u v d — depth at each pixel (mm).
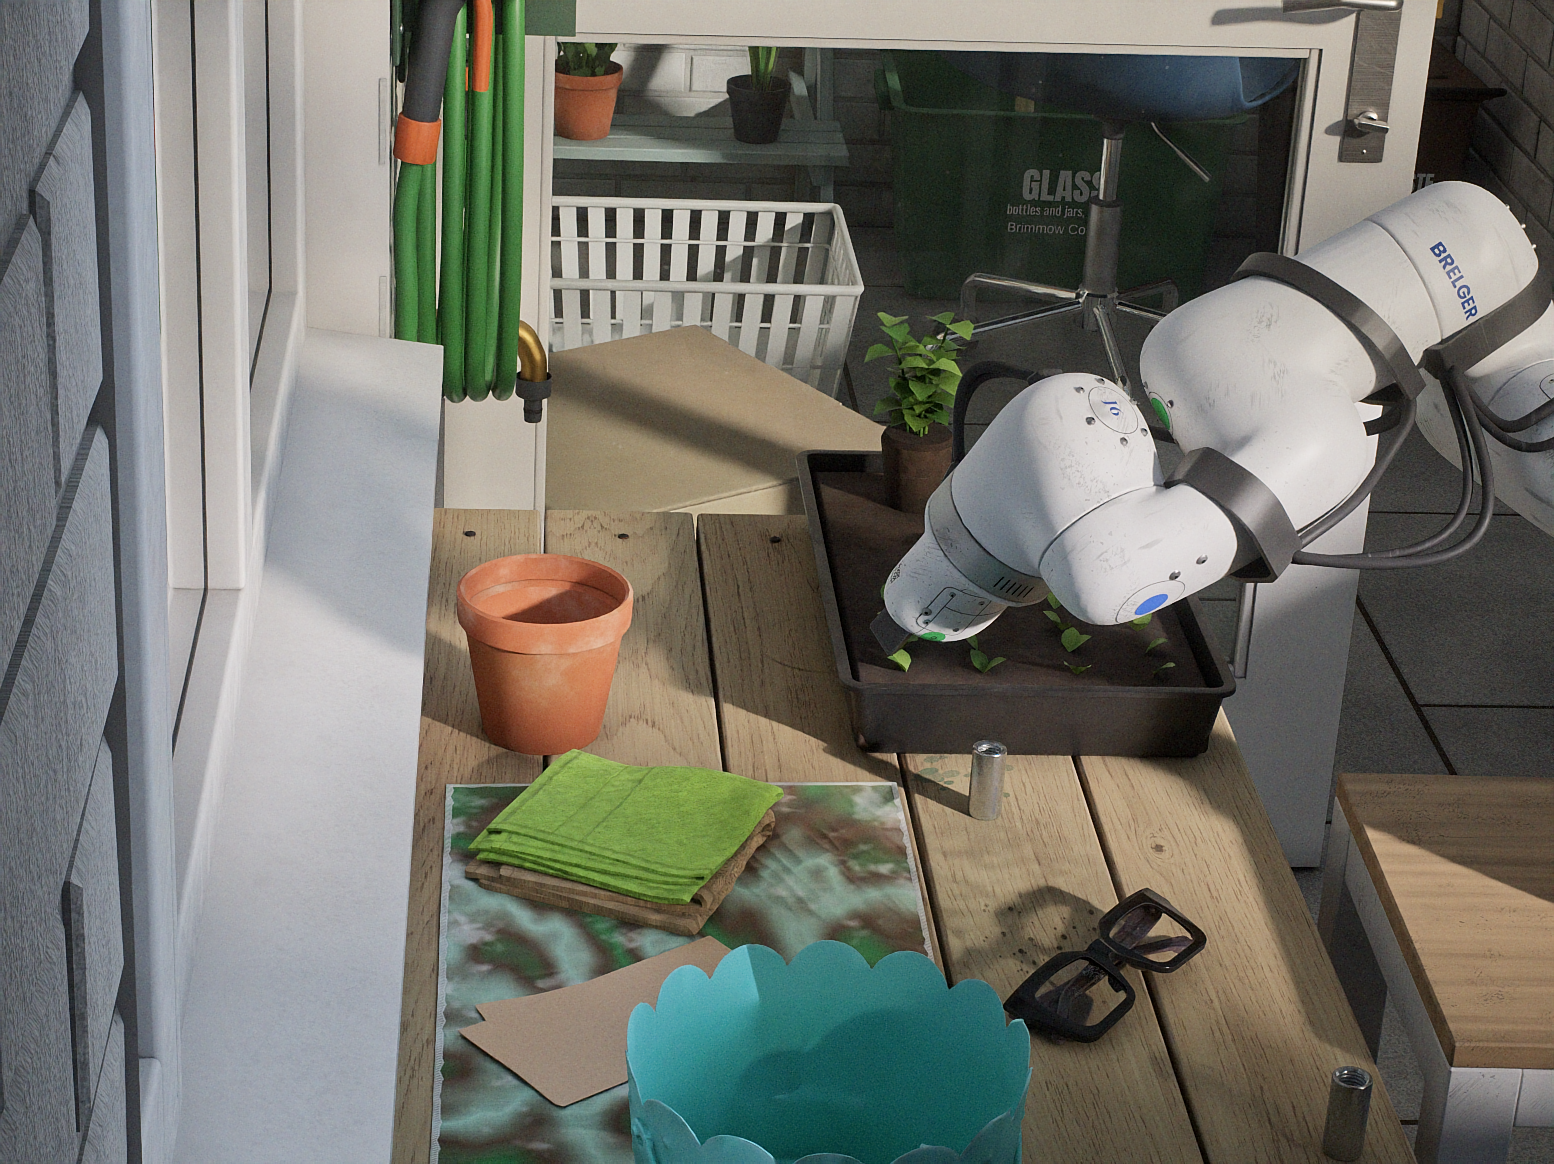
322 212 2363
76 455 699
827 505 2309
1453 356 1599
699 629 2214
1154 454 1584
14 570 585
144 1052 1318
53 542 659
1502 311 1604
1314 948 1866
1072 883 1921
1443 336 1602
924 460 2280
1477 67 5475
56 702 641
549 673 1999
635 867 1866
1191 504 1549
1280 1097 1723
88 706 690
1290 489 1557
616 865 1867
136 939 1296
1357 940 1999
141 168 1189
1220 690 2042
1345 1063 1757
